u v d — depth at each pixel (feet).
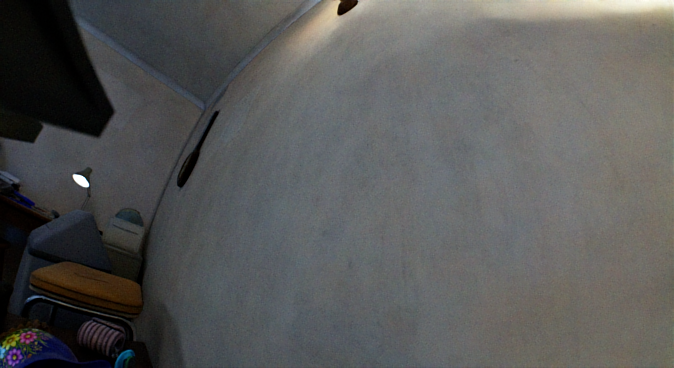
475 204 0.520
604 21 0.318
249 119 2.250
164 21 4.051
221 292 1.124
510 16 0.648
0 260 1.349
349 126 1.035
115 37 4.143
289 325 0.726
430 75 0.835
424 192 0.642
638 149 0.226
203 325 1.106
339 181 0.910
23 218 1.696
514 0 0.656
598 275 0.238
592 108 0.344
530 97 0.501
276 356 0.687
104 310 1.005
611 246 0.236
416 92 0.847
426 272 0.530
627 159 0.248
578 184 0.338
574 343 0.216
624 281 0.187
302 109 1.468
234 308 0.980
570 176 0.359
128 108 4.836
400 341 0.477
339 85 1.295
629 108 0.254
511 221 0.436
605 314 0.193
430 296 0.491
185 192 3.001
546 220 0.373
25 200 1.949
